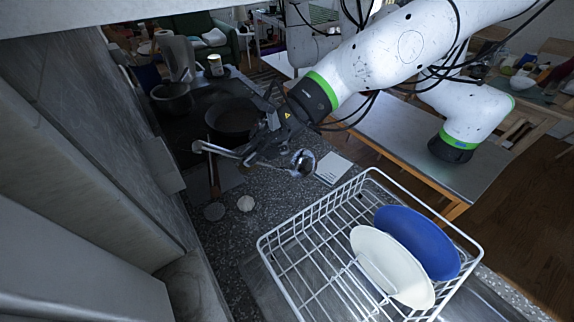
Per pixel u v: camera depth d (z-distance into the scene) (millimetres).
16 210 142
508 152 823
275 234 612
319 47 974
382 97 1104
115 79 665
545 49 2014
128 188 259
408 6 309
